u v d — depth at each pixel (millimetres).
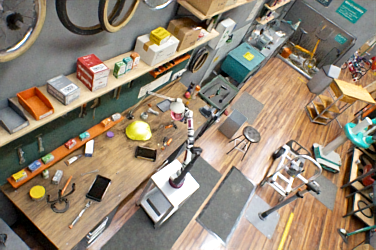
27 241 2514
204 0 1999
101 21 1254
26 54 1292
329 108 5696
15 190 1949
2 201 2052
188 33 2211
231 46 4822
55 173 2075
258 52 5030
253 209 3789
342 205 4599
